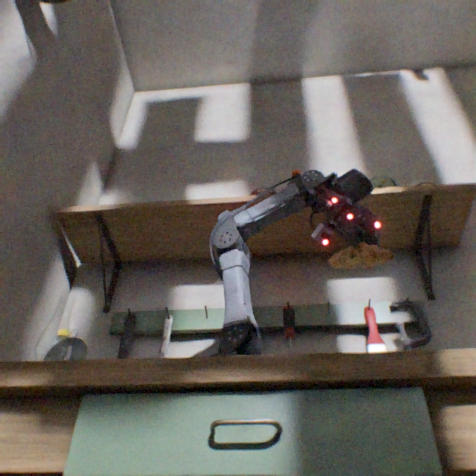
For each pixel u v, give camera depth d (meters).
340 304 1.378
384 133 1.957
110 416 0.737
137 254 1.575
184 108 2.251
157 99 2.333
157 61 2.280
